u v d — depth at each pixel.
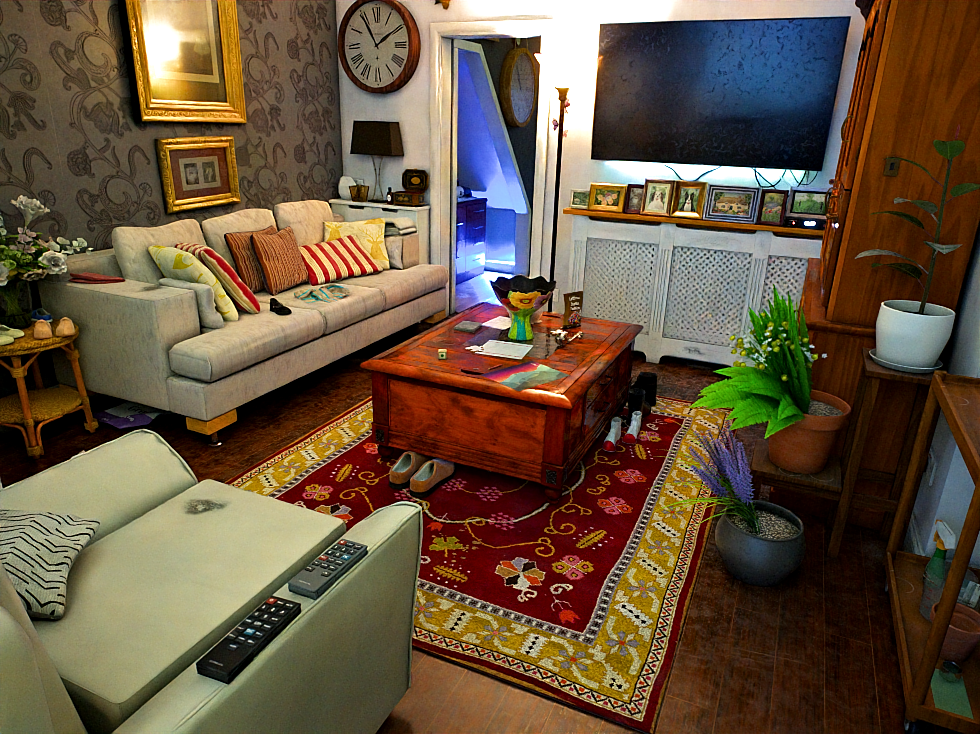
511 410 2.583
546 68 3.946
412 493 2.657
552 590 2.159
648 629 2.005
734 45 3.650
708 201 3.887
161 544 1.521
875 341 2.393
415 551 1.533
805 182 3.811
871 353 2.255
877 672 1.884
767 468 2.400
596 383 2.865
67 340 2.875
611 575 2.241
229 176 4.037
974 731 1.555
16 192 2.988
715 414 3.530
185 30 3.607
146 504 1.686
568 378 2.647
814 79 3.556
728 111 3.776
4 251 2.783
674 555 2.356
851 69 3.570
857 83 2.895
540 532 2.463
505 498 2.678
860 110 2.250
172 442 3.062
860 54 3.192
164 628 1.272
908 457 2.377
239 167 4.126
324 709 1.317
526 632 1.978
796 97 3.618
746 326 3.993
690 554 2.364
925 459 2.161
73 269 3.092
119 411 3.350
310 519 1.629
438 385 2.675
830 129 3.690
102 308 2.953
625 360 3.350
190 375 2.893
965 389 1.919
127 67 3.355
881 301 2.365
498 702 1.747
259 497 1.717
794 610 2.118
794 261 3.790
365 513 2.546
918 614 1.927
